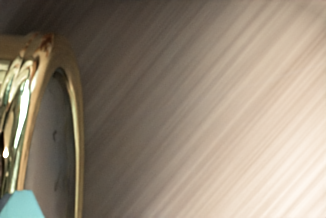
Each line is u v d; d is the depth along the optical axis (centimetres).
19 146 13.0
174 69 18.5
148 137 19.0
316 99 18.5
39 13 18.4
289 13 18.0
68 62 15.6
